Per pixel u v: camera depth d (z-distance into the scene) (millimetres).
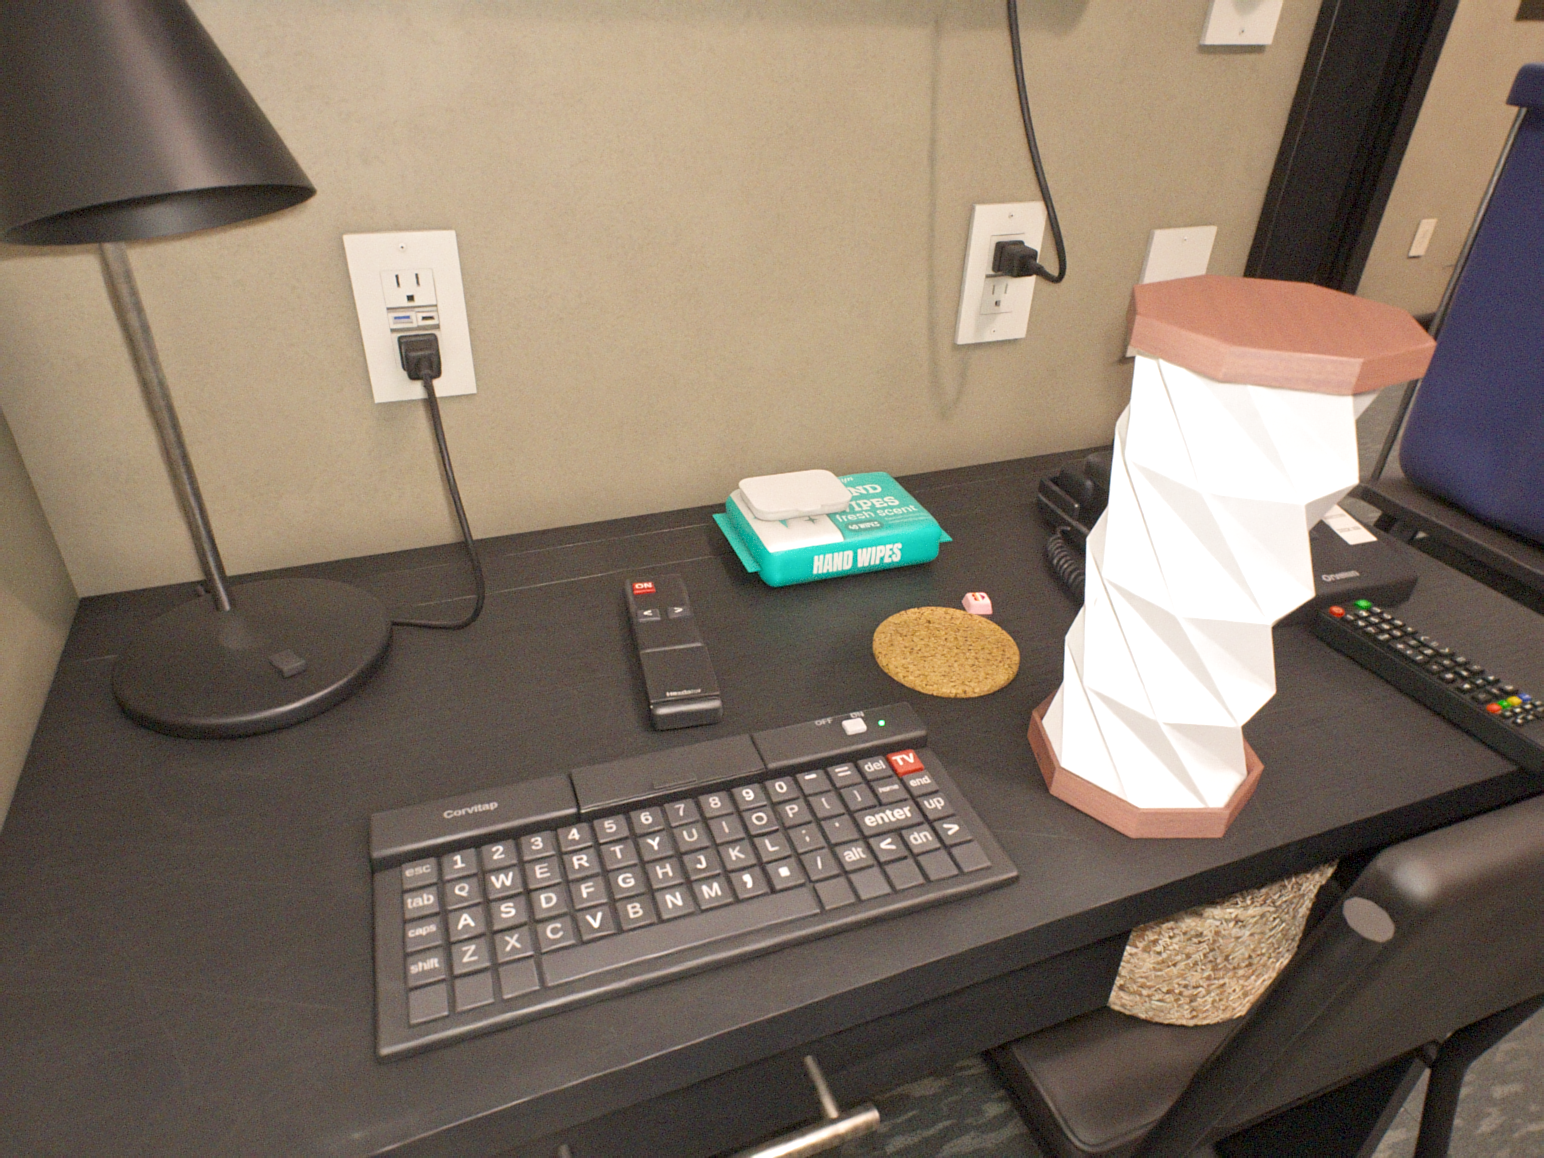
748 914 476
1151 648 512
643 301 755
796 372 834
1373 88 889
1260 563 475
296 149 625
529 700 628
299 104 614
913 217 804
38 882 496
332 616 663
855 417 879
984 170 807
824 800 543
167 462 688
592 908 481
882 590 754
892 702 639
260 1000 444
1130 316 472
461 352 718
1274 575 482
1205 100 851
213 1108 404
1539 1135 1197
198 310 649
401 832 504
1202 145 873
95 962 459
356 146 636
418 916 470
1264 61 854
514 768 575
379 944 460
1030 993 577
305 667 613
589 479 812
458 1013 430
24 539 632
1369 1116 953
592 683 644
